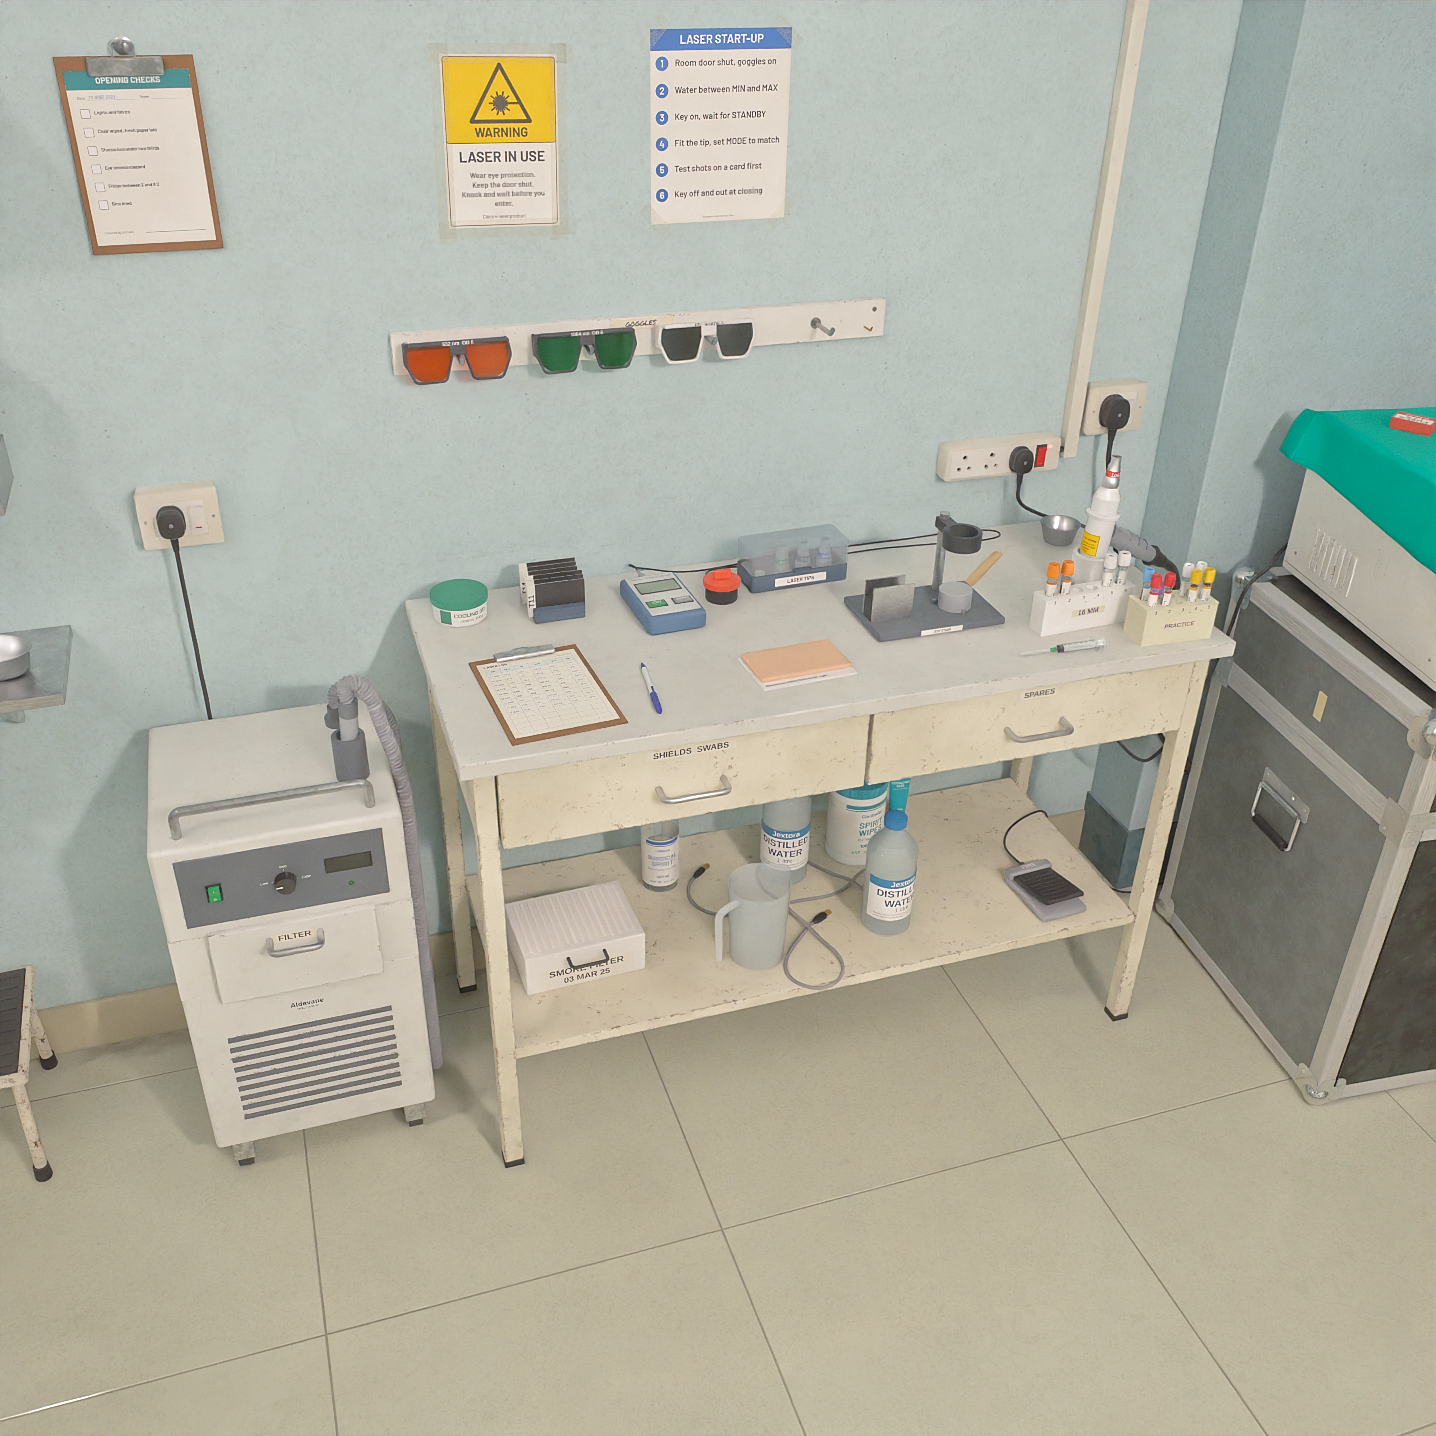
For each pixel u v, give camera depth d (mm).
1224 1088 2457
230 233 1902
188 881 1927
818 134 2088
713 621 2191
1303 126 2169
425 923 2228
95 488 2015
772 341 2214
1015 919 2447
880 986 2662
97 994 2448
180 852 1903
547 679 2019
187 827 1942
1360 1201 2254
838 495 2414
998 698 2096
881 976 2338
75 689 2157
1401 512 2122
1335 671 2234
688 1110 2390
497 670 2039
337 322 2005
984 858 2595
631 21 1928
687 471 2300
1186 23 2183
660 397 2219
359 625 2253
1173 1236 2190
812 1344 2019
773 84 2030
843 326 2240
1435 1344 2038
